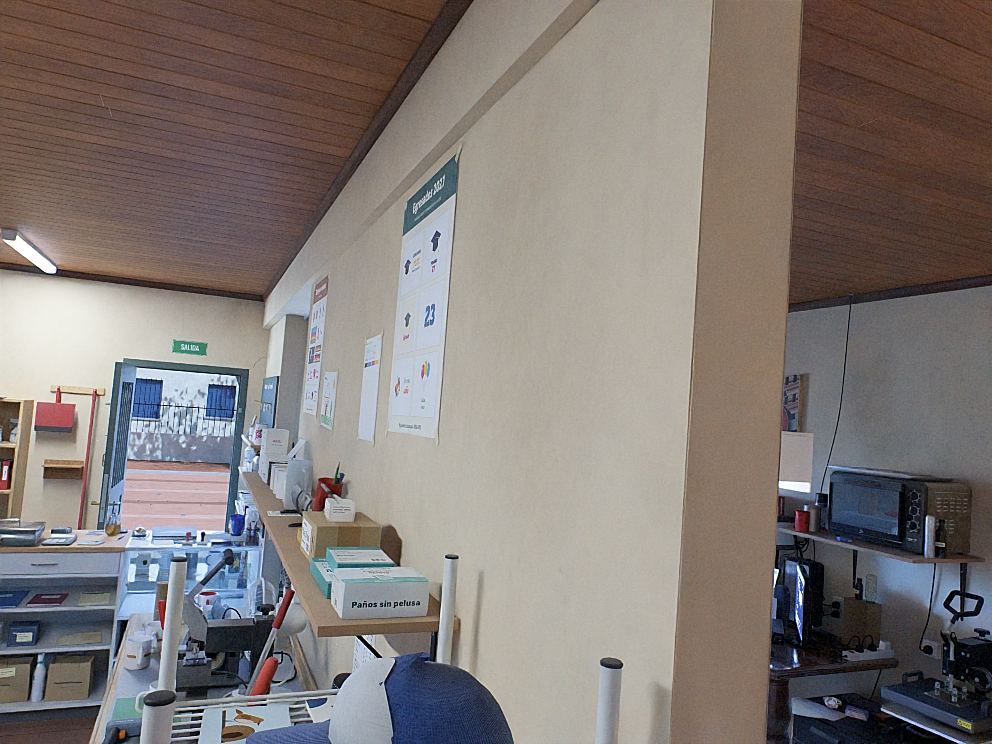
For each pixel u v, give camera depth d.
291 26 1.610
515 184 1.164
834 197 2.476
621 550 0.780
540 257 1.047
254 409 5.924
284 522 2.012
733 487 0.712
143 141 2.439
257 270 4.788
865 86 1.685
